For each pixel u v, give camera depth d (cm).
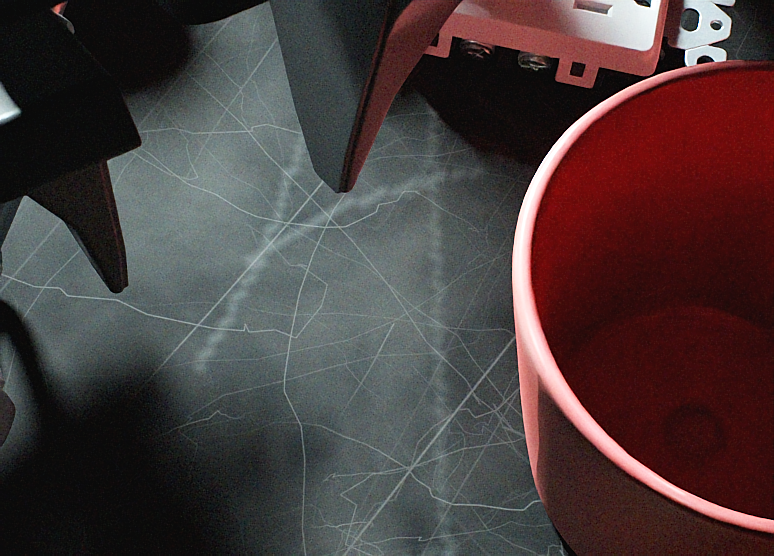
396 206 51.3
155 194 51.0
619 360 49.0
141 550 47.0
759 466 48.1
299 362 49.3
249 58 52.9
